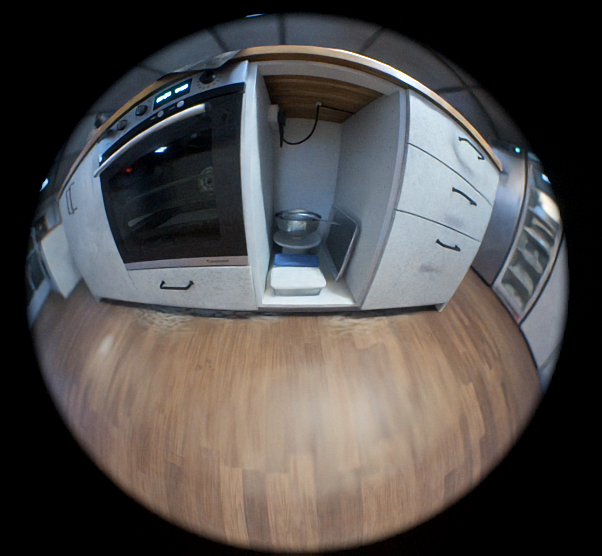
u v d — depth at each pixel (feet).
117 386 0.830
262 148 1.251
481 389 0.861
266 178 1.753
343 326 2.076
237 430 0.996
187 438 0.776
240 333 1.909
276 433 1.024
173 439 0.701
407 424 0.956
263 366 1.593
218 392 1.280
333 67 0.353
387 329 2.023
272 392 1.366
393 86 0.385
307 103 1.171
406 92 0.383
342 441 0.947
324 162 2.342
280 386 1.425
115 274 1.368
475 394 0.861
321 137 2.017
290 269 2.139
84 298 1.685
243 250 1.369
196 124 0.606
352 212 2.017
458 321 2.035
